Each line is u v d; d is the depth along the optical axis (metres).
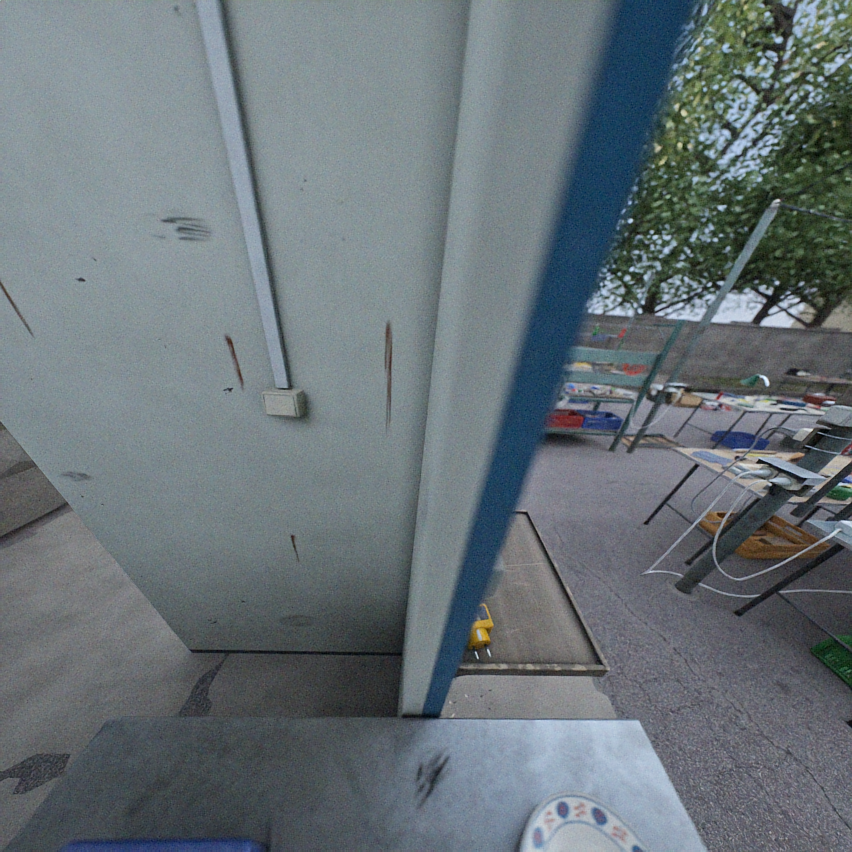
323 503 0.659
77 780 0.300
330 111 0.323
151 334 0.452
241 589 0.847
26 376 0.487
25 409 0.520
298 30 0.292
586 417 2.959
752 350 7.708
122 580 1.330
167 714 0.912
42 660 1.023
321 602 0.892
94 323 0.442
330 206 0.369
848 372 5.772
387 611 0.926
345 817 0.290
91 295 0.421
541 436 0.140
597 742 0.355
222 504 0.657
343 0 0.283
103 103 0.318
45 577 1.319
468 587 0.212
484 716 0.959
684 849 0.285
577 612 0.506
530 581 0.570
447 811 0.297
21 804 0.735
